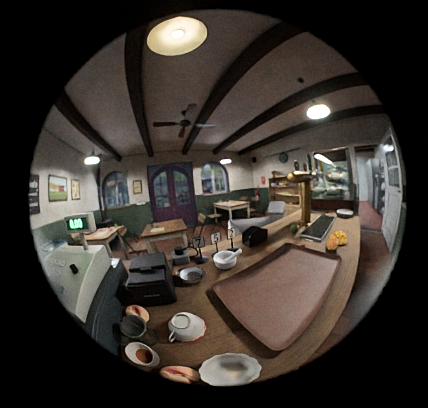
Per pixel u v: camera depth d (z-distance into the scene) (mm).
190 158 3844
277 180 3788
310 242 485
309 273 280
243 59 559
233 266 455
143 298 212
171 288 263
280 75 782
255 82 1024
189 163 4092
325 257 315
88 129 865
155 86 887
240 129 2568
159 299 234
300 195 2839
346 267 195
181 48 241
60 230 594
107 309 96
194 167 3918
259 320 170
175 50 244
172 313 210
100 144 1442
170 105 1397
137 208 3143
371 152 1710
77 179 1346
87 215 208
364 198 2668
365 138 786
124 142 2073
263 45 308
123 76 468
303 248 437
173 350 77
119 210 2862
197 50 471
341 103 735
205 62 673
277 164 3676
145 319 149
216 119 2091
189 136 2614
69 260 102
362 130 782
